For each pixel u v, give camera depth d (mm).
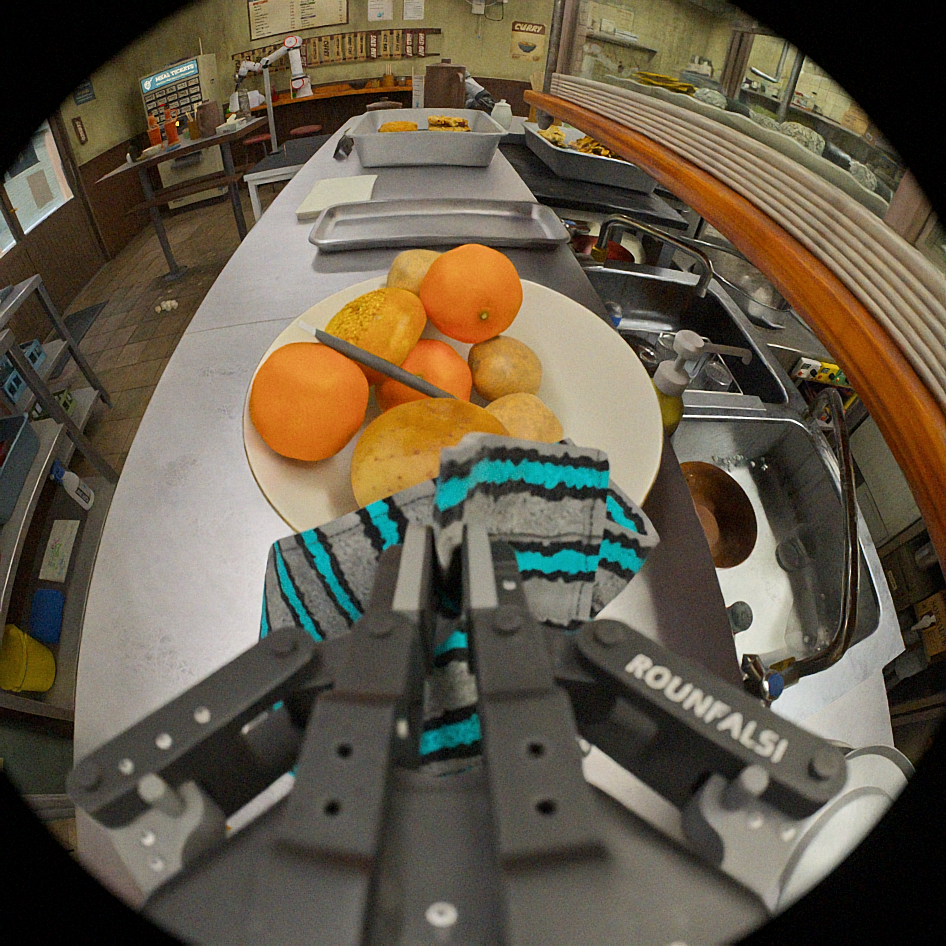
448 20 2004
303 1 1629
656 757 56
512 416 226
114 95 1645
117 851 109
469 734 107
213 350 327
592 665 66
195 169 2577
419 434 177
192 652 192
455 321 220
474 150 608
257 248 439
